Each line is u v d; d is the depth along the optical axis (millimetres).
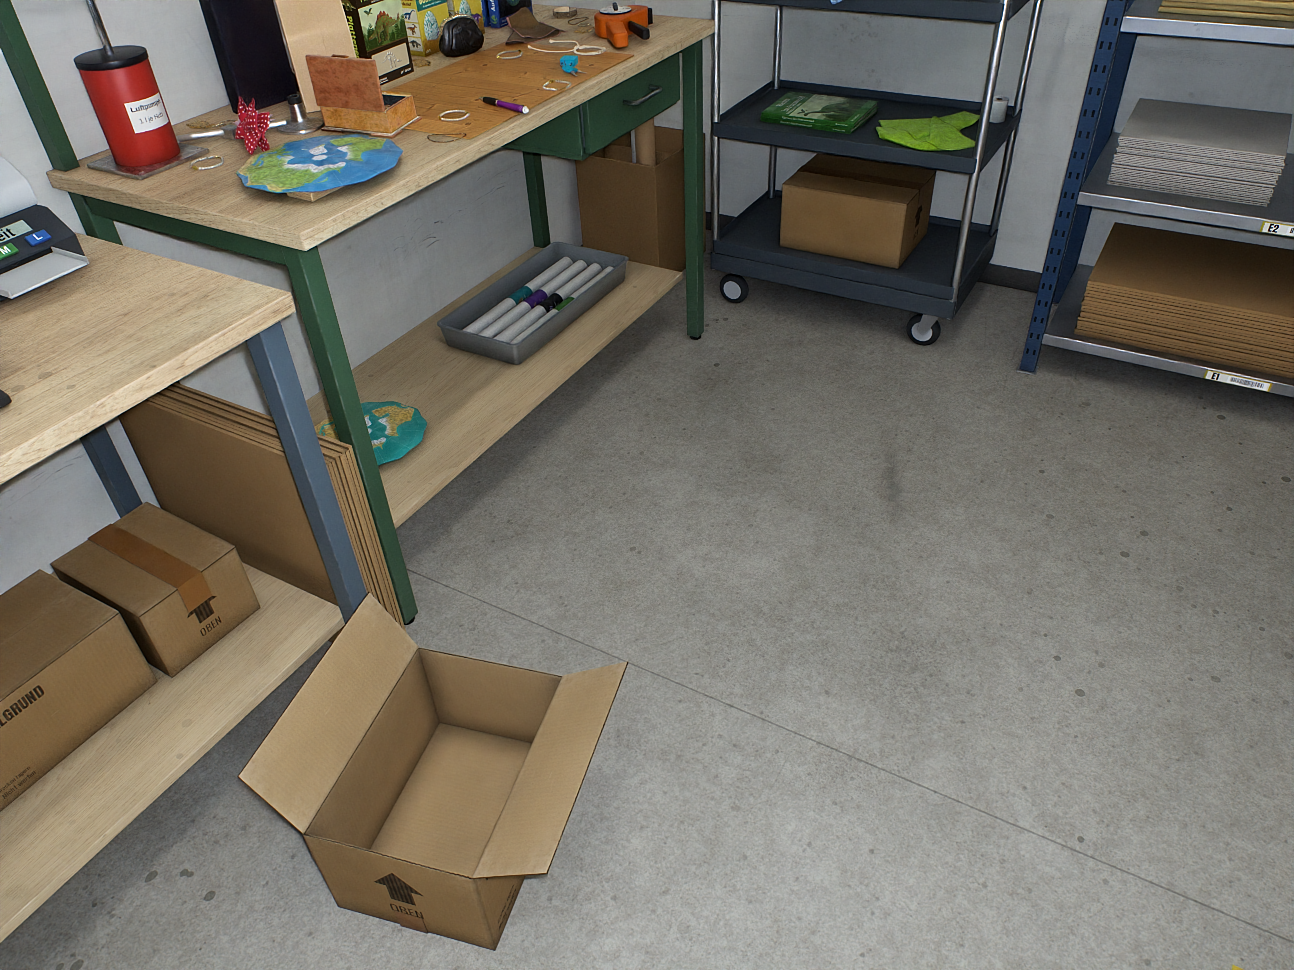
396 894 1445
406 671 1653
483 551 2202
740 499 2308
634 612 2029
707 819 1638
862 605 2015
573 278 2739
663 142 3233
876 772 1696
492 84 2000
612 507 2305
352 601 1683
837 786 1677
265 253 1537
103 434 1881
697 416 2592
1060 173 2817
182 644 1674
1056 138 2769
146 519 1778
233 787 1731
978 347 2808
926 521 2215
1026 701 1802
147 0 1785
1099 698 1800
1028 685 1831
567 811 1341
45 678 1481
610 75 2036
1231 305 2360
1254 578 2026
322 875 1588
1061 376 2667
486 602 2072
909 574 2081
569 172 3138
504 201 2884
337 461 1638
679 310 3066
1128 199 2305
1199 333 2428
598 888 1549
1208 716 1757
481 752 1761
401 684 1642
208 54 1921
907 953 1446
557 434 2555
